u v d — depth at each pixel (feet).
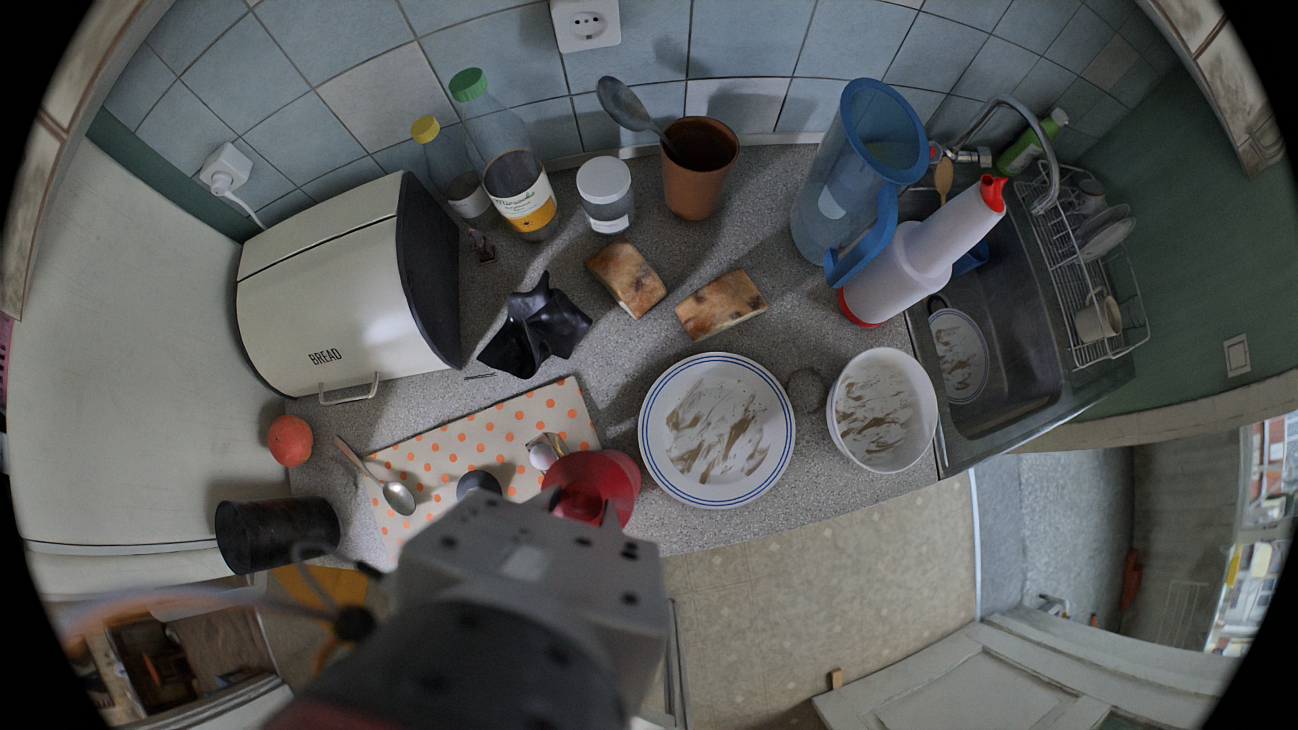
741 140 1.981
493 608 0.282
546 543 0.510
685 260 1.885
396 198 1.365
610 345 1.800
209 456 1.134
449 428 1.706
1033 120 1.172
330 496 1.635
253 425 1.505
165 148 0.714
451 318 1.733
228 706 1.915
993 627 3.485
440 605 0.271
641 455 1.638
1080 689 1.371
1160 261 1.359
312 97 1.039
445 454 1.680
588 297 1.848
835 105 1.745
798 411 1.733
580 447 1.691
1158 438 1.474
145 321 0.795
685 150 1.774
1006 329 2.230
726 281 1.721
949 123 1.834
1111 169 1.643
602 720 0.220
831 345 1.795
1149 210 1.357
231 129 0.923
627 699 0.361
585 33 1.158
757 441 1.691
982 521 4.121
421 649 0.202
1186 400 1.172
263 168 1.231
